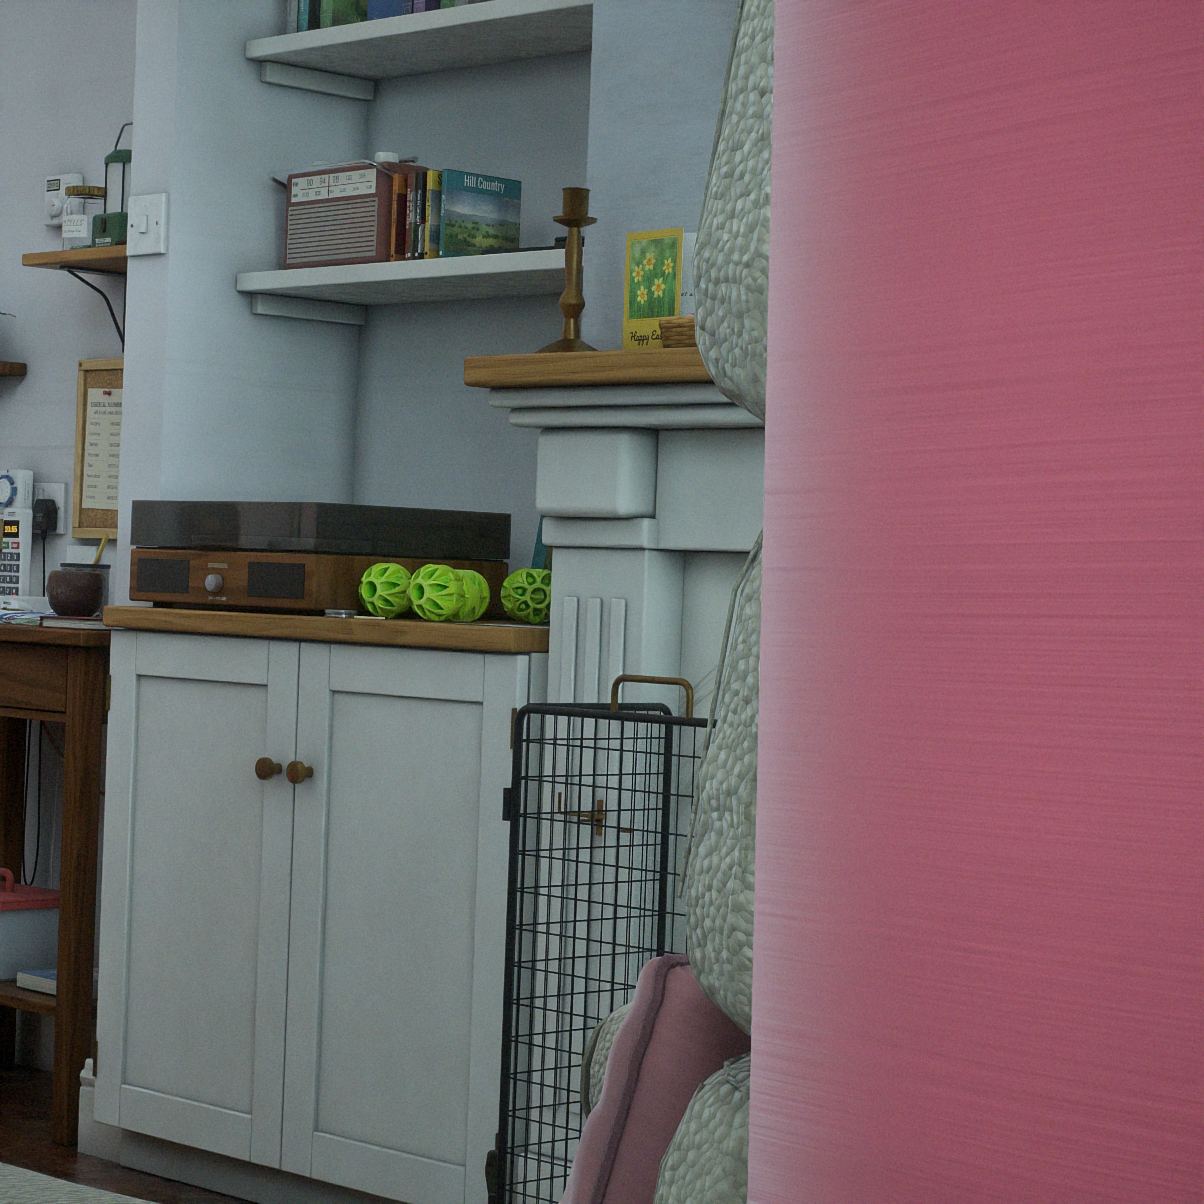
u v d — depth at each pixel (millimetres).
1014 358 133
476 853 3709
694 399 3332
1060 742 130
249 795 4029
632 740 3506
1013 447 133
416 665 3784
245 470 4415
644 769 3506
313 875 3918
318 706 3919
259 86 4412
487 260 4006
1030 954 131
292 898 3948
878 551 141
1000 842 133
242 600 4050
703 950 988
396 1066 3806
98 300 5041
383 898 3831
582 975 3547
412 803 3796
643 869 3171
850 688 142
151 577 4194
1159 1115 125
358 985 3862
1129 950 127
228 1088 4047
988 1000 134
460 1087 3720
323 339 4512
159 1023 4159
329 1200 3959
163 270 4315
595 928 3542
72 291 5095
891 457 140
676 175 3595
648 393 3379
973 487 135
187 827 4124
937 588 137
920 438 138
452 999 3734
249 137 4402
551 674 3605
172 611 4124
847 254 143
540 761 3283
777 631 147
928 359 138
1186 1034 124
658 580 3513
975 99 136
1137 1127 126
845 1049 142
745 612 977
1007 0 134
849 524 143
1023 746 132
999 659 133
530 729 3667
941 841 137
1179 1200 124
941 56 138
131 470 4358
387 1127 3815
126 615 4198
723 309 943
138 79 4369
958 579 136
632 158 3648
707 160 3560
